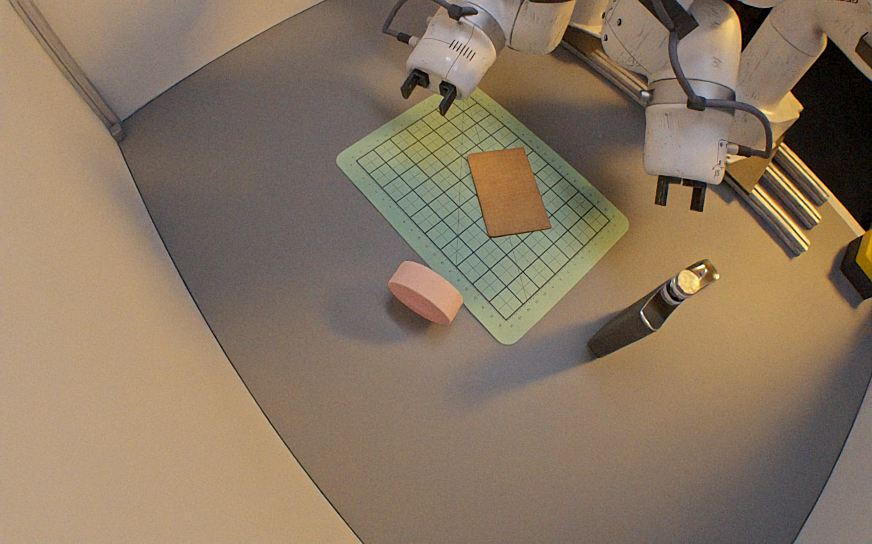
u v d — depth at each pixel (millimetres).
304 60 569
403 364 404
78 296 189
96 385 157
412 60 380
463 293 432
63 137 295
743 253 463
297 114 526
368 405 387
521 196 475
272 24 600
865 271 420
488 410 388
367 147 502
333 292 431
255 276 435
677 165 301
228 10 526
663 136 304
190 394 255
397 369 402
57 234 202
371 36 592
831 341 416
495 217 464
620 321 344
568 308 431
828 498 322
